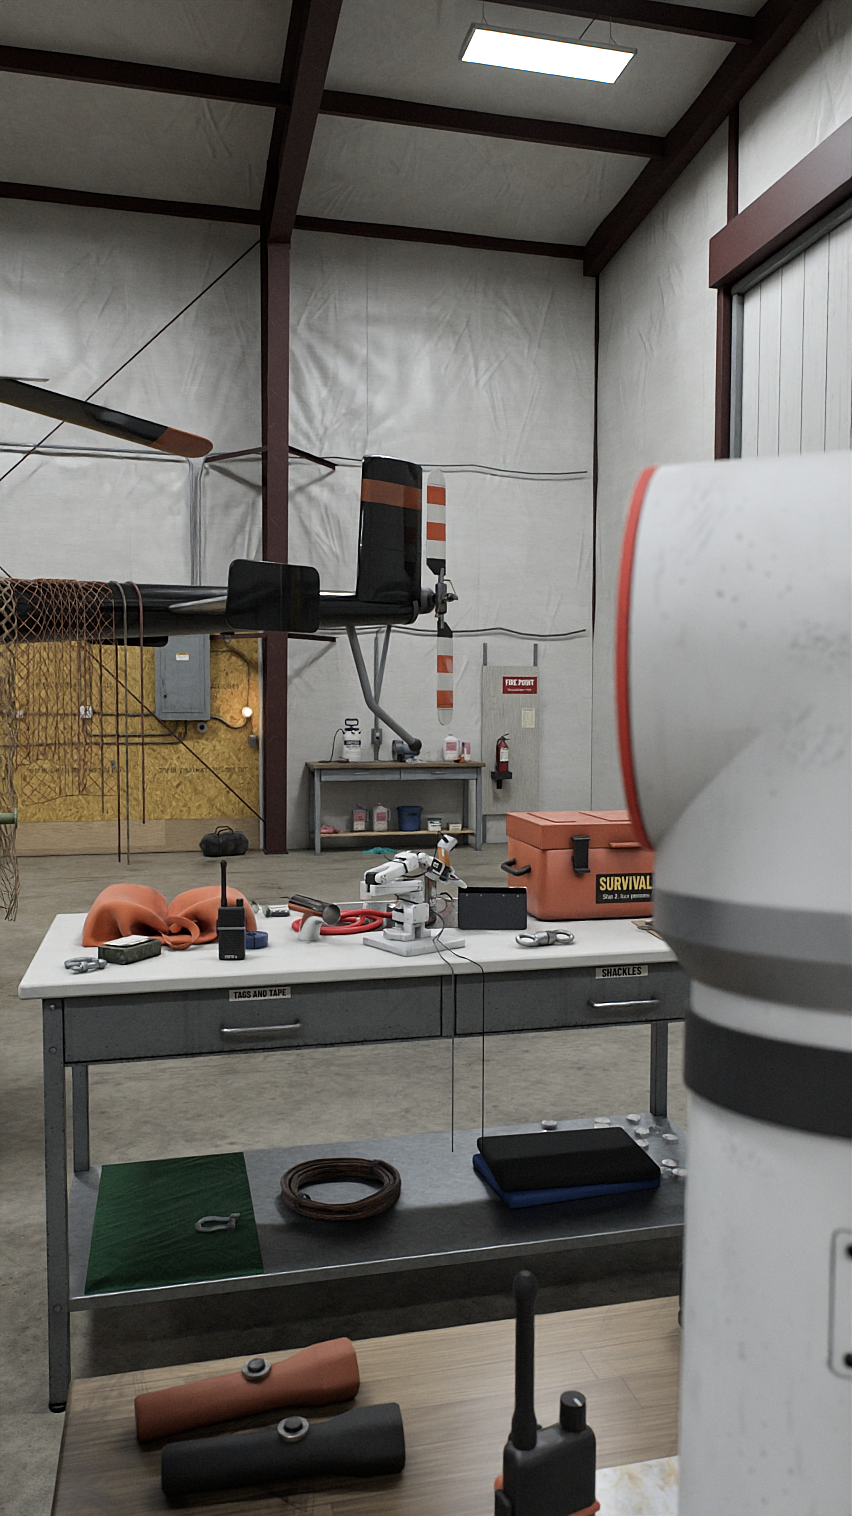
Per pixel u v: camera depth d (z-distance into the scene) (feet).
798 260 26.458
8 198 33.827
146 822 35.707
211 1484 2.436
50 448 34.582
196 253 35.282
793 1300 0.875
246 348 35.845
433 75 28.991
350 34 27.331
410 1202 8.750
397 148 32.149
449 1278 9.060
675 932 0.951
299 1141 11.927
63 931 8.672
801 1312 0.871
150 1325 8.362
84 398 34.686
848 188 23.702
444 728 38.079
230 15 26.601
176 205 34.798
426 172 33.400
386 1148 9.825
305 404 36.386
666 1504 2.425
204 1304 8.658
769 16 26.468
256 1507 2.417
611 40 27.748
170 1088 13.587
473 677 38.235
